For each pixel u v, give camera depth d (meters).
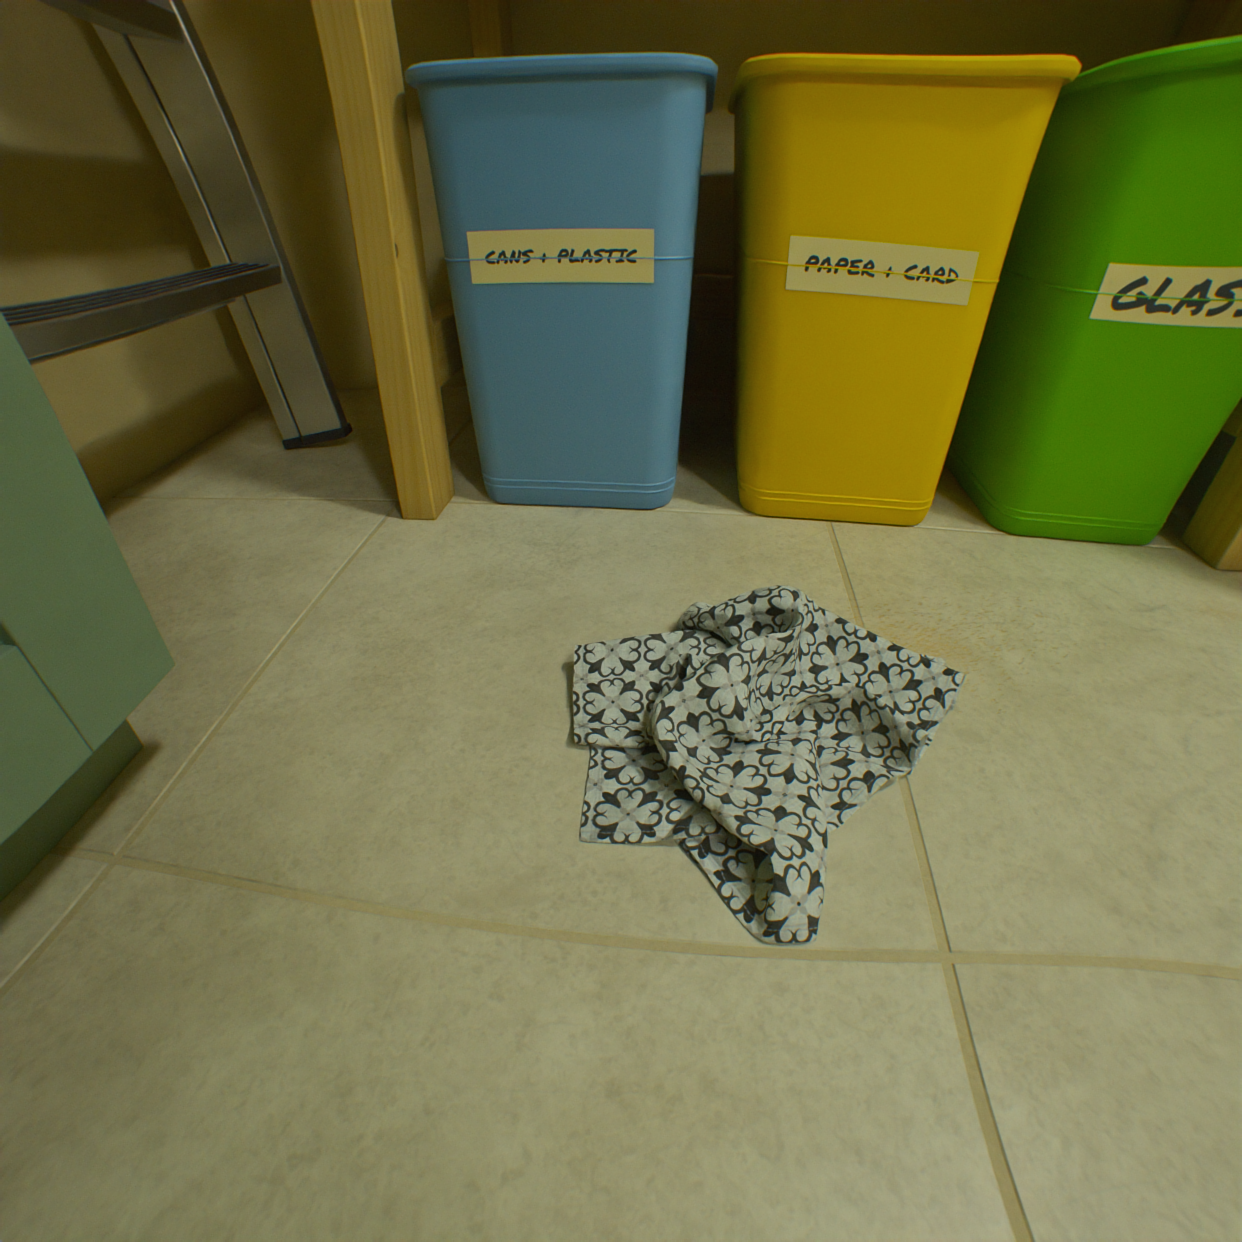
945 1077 0.247
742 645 0.395
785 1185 0.219
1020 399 0.574
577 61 0.426
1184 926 0.296
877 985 0.282
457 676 0.466
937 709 0.413
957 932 0.301
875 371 0.556
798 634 0.427
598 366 0.584
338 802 0.372
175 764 0.391
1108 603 0.539
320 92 0.809
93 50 0.666
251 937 0.299
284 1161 0.225
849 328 0.535
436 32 0.759
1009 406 0.596
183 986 0.277
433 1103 0.243
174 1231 0.210
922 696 0.422
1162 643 0.491
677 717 0.387
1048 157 0.497
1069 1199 0.215
